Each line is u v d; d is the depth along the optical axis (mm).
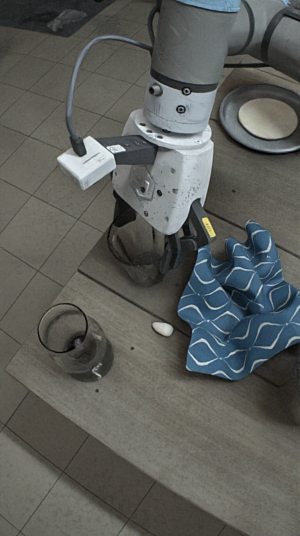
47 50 2153
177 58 310
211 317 521
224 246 569
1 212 1675
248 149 636
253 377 489
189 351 466
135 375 511
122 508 1141
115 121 1806
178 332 527
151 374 509
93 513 1144
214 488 439
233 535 1059
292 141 632
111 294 563
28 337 553
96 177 341
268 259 494
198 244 428
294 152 624
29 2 2486
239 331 490
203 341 475
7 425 1297
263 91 687
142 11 2213
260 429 461
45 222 1619
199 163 375
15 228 1629
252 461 446
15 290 1509
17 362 539
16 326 1446
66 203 1644
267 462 443
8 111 1956
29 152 1801
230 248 516
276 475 434
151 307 547
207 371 459
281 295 495
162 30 304
